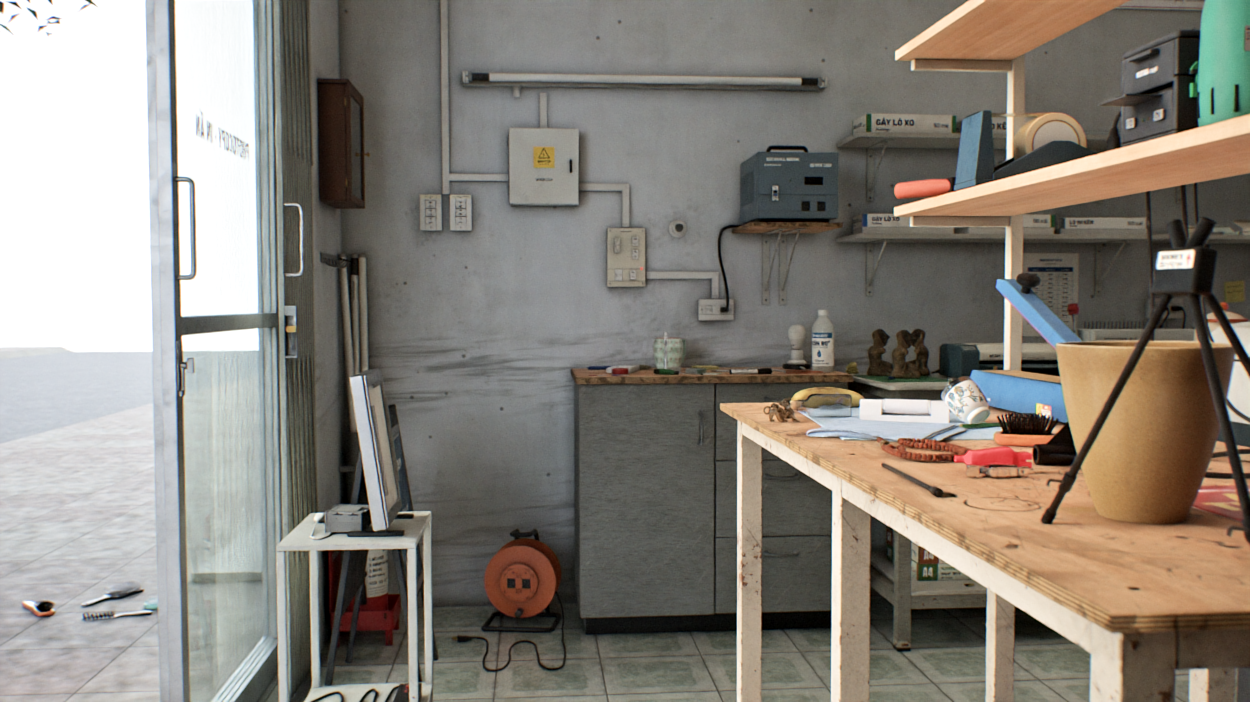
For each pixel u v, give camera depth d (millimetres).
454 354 3715
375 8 3640
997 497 1095
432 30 3659
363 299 3648
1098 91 3864
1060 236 3618
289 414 2828
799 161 3441
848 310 3823
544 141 3616
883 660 3176
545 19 3689
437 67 3666
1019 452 1245
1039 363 3440
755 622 2070
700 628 3456
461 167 3688
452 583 3749
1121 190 1619
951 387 1713
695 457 3370
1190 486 949
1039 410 1795
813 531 3414
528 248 3719
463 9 3665
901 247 3829
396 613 3389
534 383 3742
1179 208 3909
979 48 1998
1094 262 3892
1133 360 882
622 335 3760
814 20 3767
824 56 3776
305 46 3071
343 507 2539
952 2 3805
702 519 3381
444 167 3669
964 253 3850
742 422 2044
